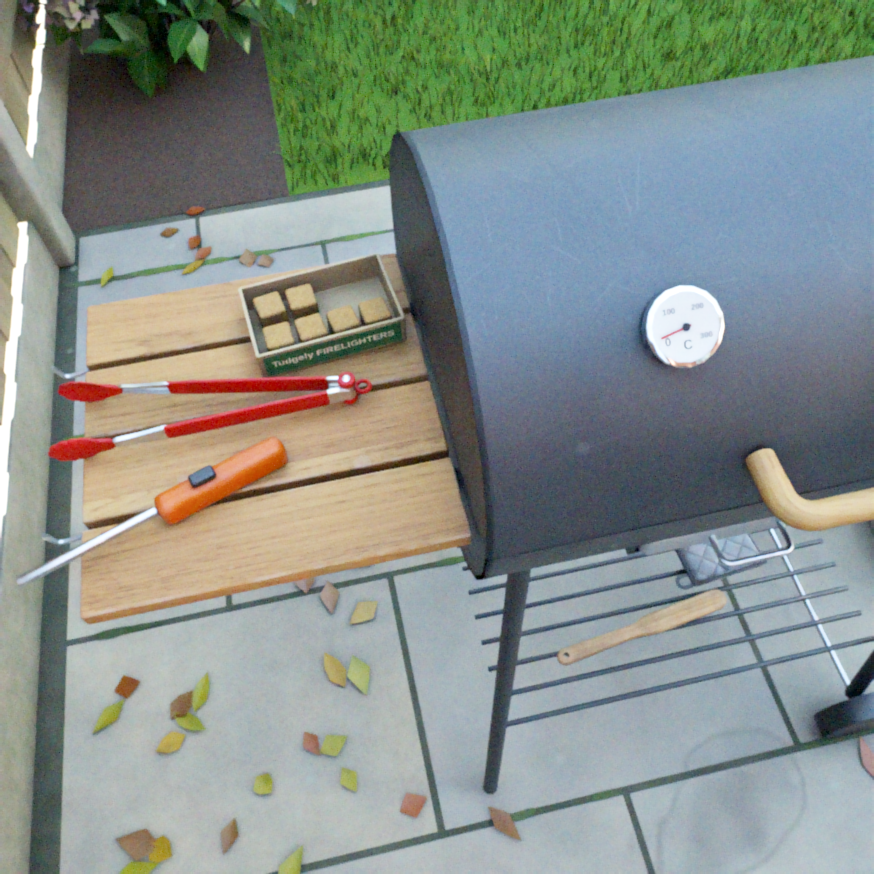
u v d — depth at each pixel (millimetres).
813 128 589
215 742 1348
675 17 2470
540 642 1425
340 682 1394
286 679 1402
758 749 1318
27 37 2151
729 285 553
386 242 1976
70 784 1319
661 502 616
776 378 569
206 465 698
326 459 698
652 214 556
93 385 719
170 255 1974
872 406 594
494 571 661
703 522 666
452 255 542
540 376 543
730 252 554
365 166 2133
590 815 1271
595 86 2234
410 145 607
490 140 600
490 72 2325
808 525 565
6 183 1737
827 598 1453
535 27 2462
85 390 726
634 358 549
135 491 686
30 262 1773
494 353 538
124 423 724
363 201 2059
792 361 567
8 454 1488
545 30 2452
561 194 562
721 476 606
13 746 1278
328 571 652
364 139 2194
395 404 727
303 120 2247
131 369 757
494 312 536
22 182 1744
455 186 565
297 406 710
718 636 1421
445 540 654
